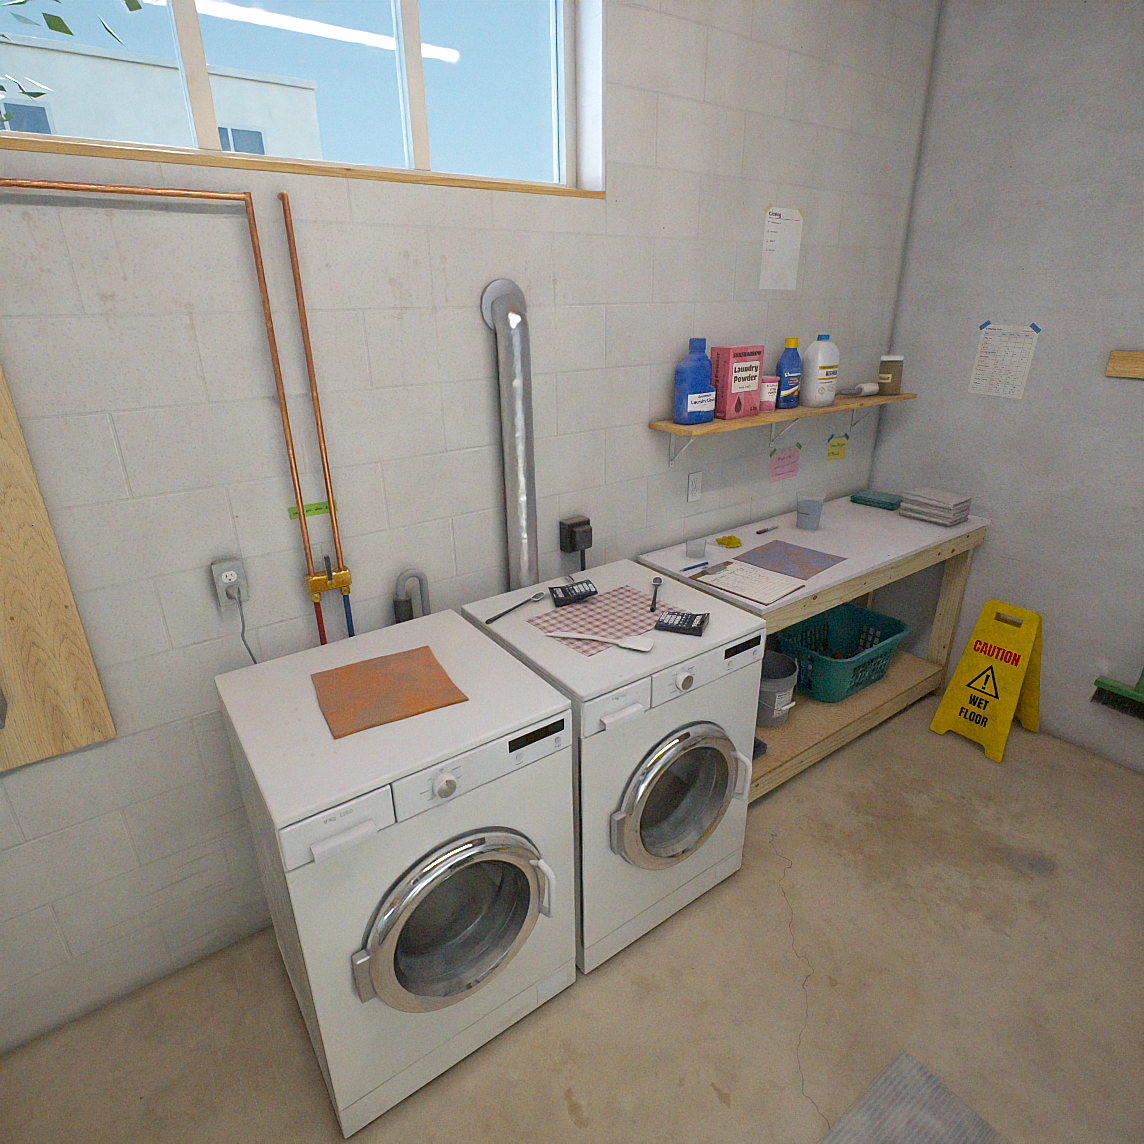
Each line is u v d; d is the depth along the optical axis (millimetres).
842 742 2800
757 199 2410
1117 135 2336
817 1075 1679
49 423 1436
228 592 1679
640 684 1682
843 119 2544
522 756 1511
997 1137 1544
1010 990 1875
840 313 2868
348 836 1284
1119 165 2349
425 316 1838
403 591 1979
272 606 1825
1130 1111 1594
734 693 1942
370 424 1836
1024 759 2800
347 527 1883
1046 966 1940
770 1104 1620
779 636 2979
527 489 2077
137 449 1541
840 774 2731
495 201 1858
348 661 1745
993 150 2643
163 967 1945
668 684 1747
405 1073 1605
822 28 2355
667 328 2342
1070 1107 1604
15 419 1387
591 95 1984
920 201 2901
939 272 2903
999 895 2171
